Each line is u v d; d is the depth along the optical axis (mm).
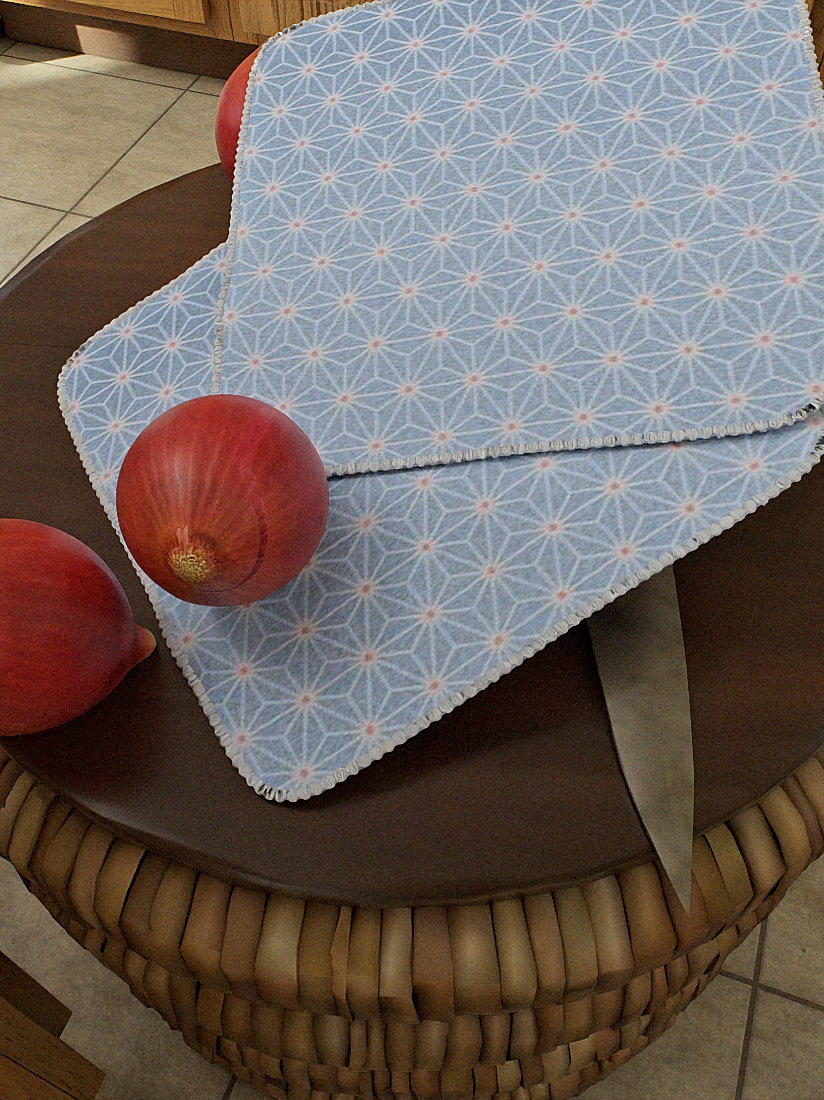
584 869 313
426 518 356
